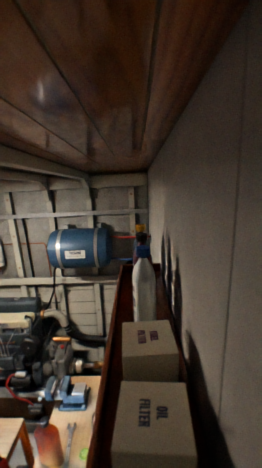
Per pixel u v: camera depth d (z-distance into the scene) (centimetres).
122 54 25.5
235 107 22.4
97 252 175.1
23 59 25.6
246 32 19.6
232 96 22.9
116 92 35.5
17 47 23.4
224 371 28.3
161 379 42.2
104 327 233.1
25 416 187.4
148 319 61.5
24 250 216.2
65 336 208.5
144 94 36.7
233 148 23.3
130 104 40.8
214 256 30.7
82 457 87.1
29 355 185.8
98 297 222.7
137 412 31.6
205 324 36.1
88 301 230.2
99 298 222.9
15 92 33.7
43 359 187.2
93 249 174.5
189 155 42.4
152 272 61.1
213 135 29.1
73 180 191.1
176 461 26.6
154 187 126.3
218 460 31.6
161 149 86.0
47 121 48.2
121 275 96.6
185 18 20.4
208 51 25.6
